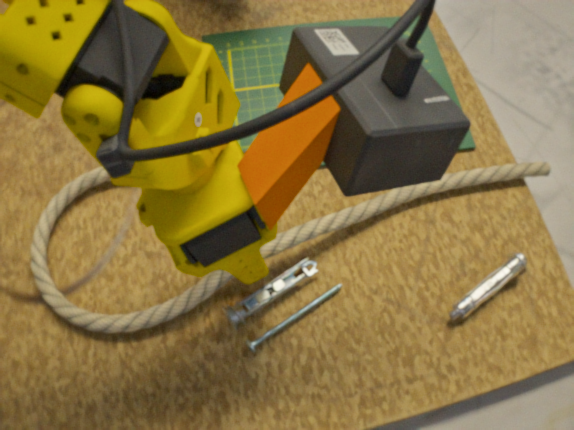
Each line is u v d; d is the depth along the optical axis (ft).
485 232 1.141
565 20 1.541
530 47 1.476
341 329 1.046
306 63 0.686
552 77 1.425
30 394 0.973
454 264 1.108
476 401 1.036
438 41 1.393
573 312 1.057
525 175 1.175
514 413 1.022
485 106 1.295
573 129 1.344
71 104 0.550
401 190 1.143
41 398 0.971
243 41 1.369
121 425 0.955
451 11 1.533
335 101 0.639
